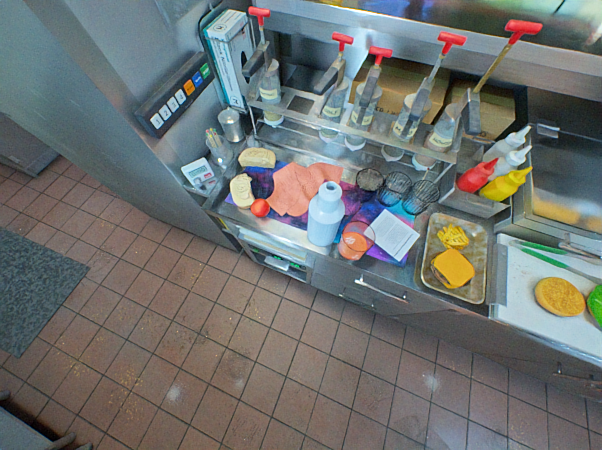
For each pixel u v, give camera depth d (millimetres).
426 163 683
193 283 1504
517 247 626
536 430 1173
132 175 876
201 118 730
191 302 1453
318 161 788
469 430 1174
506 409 1211
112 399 1238
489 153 732
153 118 532
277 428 1182
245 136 841
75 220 1711
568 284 556
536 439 1158
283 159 793
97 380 1277
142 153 644
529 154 647
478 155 723
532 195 585
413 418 1197
